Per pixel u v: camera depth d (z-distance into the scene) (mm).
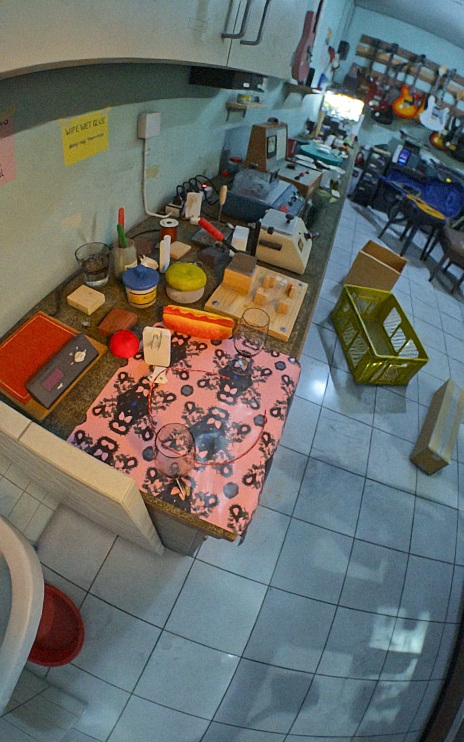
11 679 216
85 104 472
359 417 1596
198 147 1027
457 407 1549
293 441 1448
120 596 923
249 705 722
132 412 529
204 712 684
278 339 700
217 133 1104
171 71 634
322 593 1038
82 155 557
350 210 3499
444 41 1848
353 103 2879
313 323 1988
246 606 978
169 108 737
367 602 1024
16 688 462
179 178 1022
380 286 2134
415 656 859
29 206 499
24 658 258
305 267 847
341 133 2951
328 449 1451
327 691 772
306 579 1069
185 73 691
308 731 644
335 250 2692
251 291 760
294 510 1244
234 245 837
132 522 417
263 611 973
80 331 618
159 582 985
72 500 637
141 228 904
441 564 1143
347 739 601
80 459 320
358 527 1230
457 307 2582
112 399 537
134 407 536
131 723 599
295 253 820
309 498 1287
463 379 1956
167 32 219
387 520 1264
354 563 1127
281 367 648
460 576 1103
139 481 460
